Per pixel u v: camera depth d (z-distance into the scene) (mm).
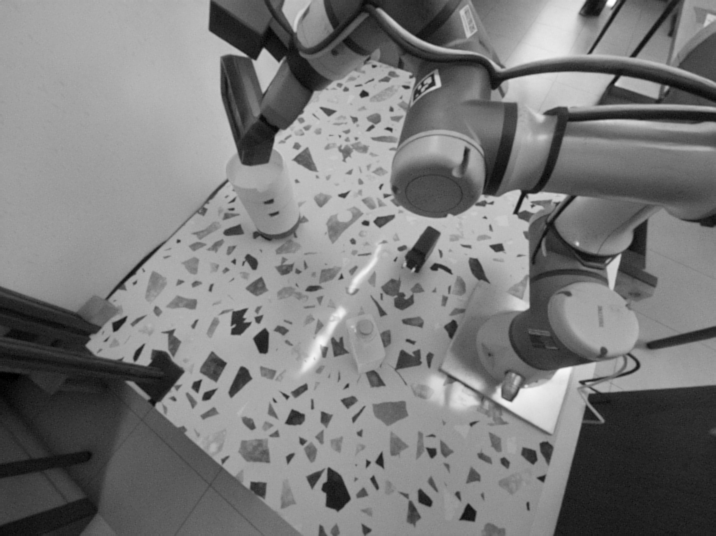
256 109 390
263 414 478
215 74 554
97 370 375
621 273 1201
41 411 1214
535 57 2321
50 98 374
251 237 632
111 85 420
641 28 2514
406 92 849
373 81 875
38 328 446
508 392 428
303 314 553
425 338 530
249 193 479
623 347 306
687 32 1110
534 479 432
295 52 273
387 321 545
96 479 1105
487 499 423
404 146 189
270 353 522
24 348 284
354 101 834
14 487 936
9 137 358
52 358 311
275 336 535
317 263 602
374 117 802
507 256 602
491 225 637
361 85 867
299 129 784
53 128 390
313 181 701
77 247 488
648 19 2585
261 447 457
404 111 811
